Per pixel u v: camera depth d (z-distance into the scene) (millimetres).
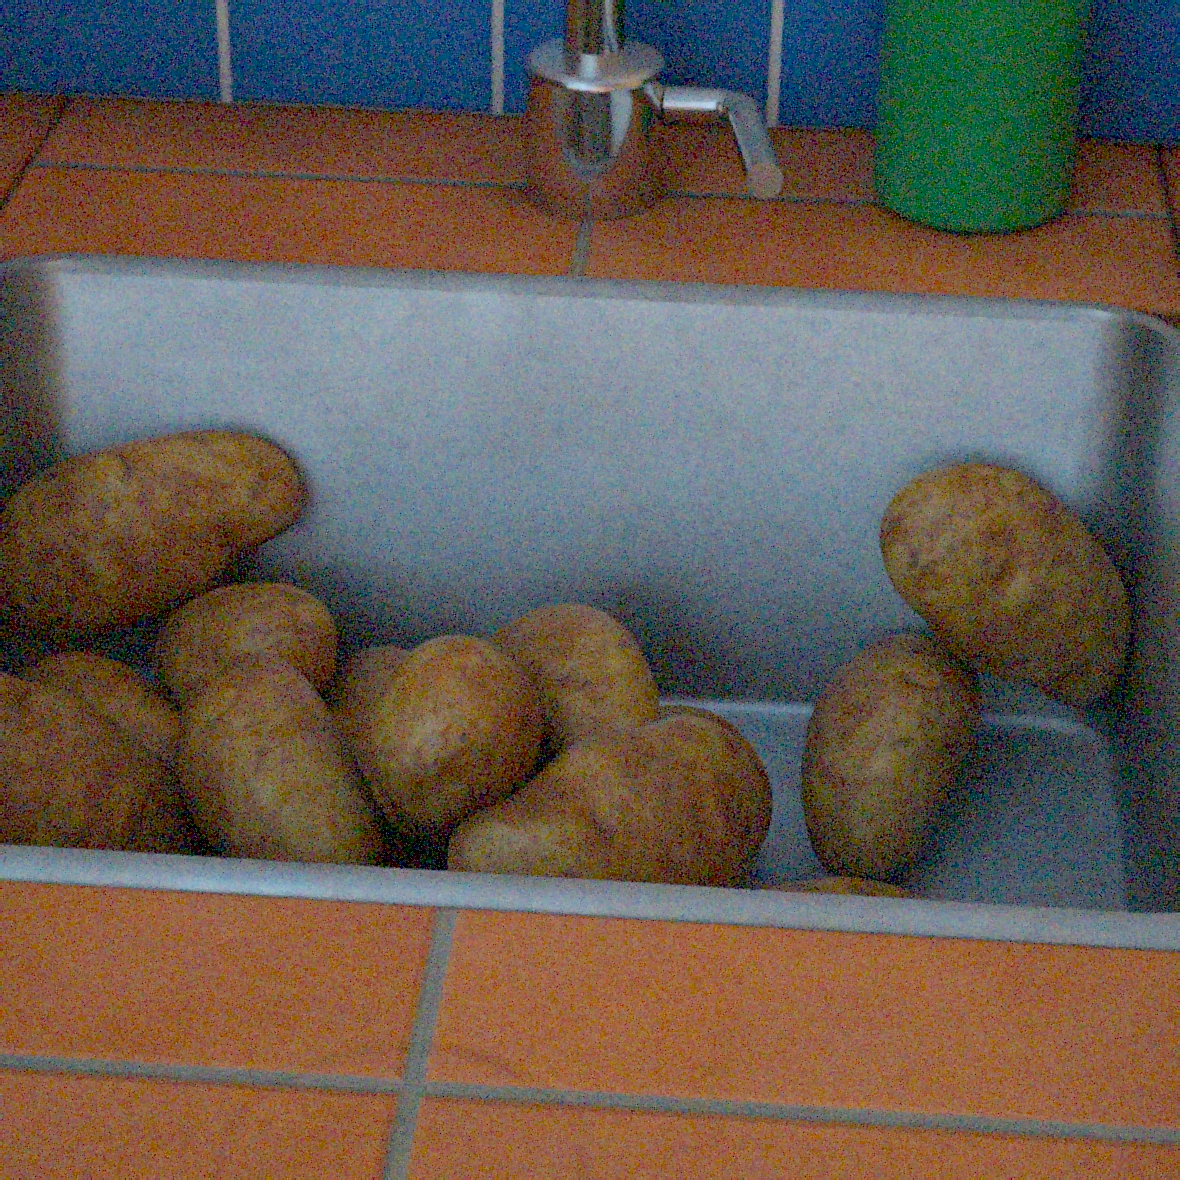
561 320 957
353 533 1004
